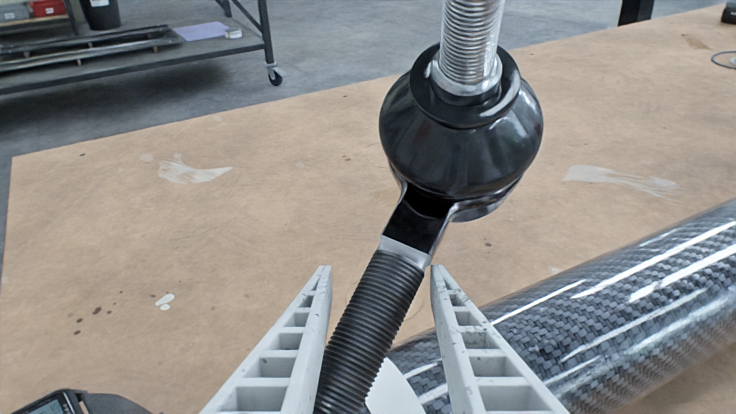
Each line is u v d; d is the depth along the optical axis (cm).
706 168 71.5
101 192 73.5
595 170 72.4
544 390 10.8
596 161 74.5
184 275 57.0
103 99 384.4
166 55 356.0
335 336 16.2
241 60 452.1
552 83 101.9
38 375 46.2
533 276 54.3
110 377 45.6
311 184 72.7
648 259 34.9
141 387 44.5
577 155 76.3
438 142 16.1
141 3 693.0
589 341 30.2
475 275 54.8
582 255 56.8
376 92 102.1
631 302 32.1
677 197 65.7
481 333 13.3
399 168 17.2
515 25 509.8
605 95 95.4
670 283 33.4
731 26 130.0
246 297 53.6
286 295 53.5
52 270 58.9
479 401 10.5
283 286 54.8
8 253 62.0
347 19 562.9
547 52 118.8
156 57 353.0
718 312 33.7
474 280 54.2
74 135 330.4
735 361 44.0
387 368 28.2
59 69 339.6
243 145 84.4
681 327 32.4
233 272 57.1
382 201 68.1
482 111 15.4
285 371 12.4
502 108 15.3
